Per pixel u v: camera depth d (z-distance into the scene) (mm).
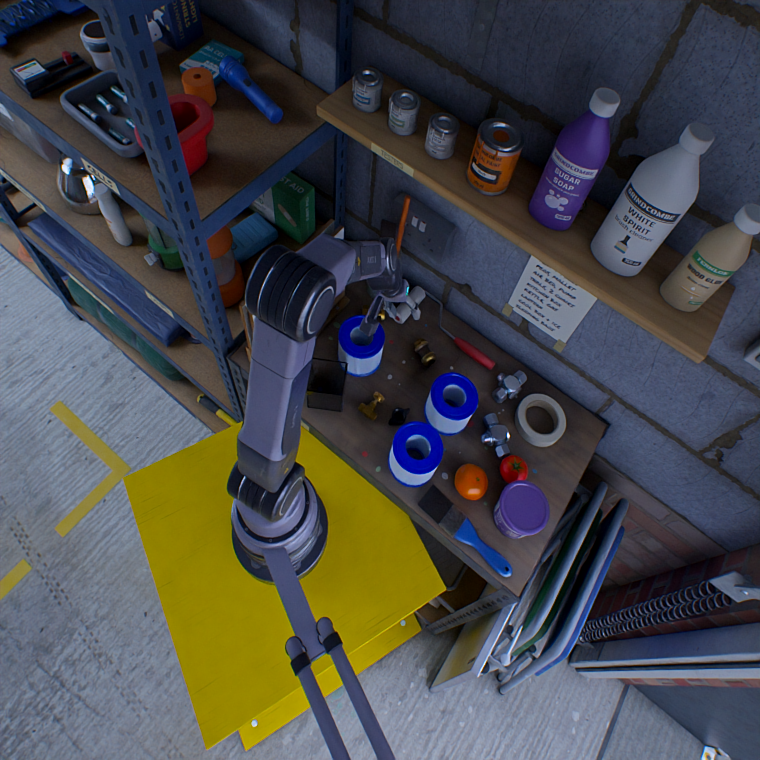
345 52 957
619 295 774
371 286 871
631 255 753
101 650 1662
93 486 1890
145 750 1558
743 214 639
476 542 1030
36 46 1044
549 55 760
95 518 1841
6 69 1004
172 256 1218
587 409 1223
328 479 1190
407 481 1061
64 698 1595
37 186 1343
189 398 1978
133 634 1691
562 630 1080
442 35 844
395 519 1164
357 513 1161
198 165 926
